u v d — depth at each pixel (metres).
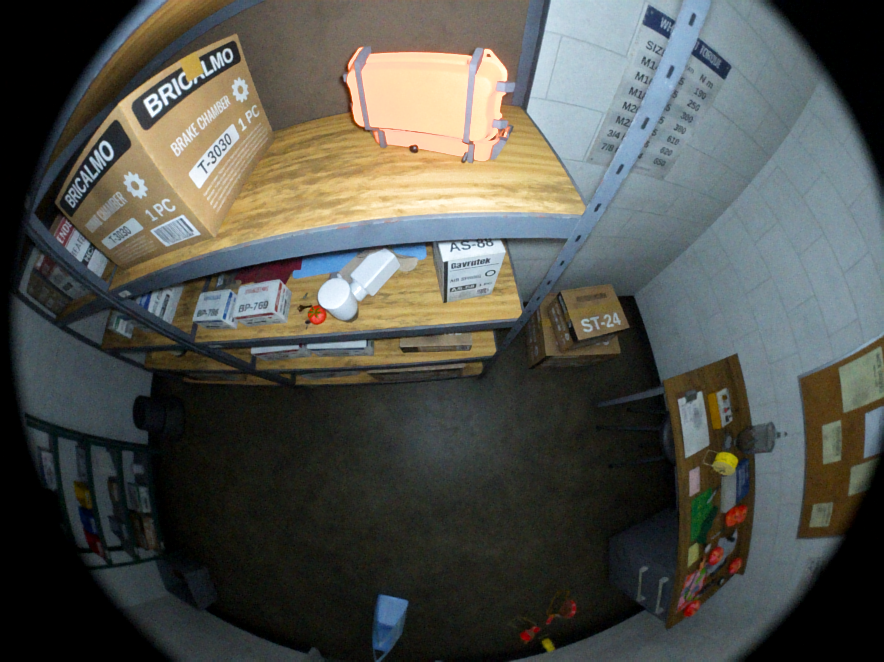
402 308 0.746
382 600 0.950
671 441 0.912
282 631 0.685
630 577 0.840
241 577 0.862
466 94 0.261
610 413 1.568
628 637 0.570
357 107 0.309
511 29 0.342
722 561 0.453
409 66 0.241
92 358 0.623
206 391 1.452
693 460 0.750
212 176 0.287
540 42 0.352
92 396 0.558
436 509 1.303
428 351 1.117
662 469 1.379
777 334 0.627
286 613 0.798
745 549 0.423
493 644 0.834
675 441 0.811
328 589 0.980
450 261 0.573
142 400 0.965
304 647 0.632
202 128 0.224
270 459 1.330
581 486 1.367
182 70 0.117
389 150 0.413
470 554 1.182
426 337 1.061
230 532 1.028
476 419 1.542
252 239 0.323
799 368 0.473
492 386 1.630
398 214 0.343
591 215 0.352
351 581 1.036
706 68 0.284
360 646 0.757
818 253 0.332
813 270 0.377
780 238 0.550
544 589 1.052
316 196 0.359
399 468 1.397
